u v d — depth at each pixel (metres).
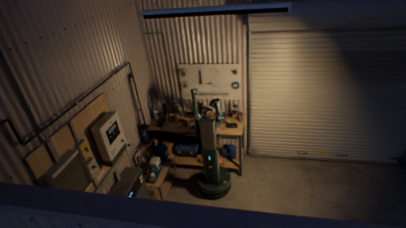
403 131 3.827
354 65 3.492
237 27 3.580
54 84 2.273
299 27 3.099
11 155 1.879
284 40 3.501
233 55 3.799
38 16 2.075
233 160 4.323
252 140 4.486
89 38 2.696
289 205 3.651
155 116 4.185
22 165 1.984
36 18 2.069
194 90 3.152
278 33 3.477
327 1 2.950
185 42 3.861
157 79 4.273
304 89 3.804
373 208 3.490
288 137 4.293
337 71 3.574
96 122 2.792
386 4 2.781
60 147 2.317
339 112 3.890
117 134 2.946
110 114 2.880
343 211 3.489
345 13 2.875
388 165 4.153
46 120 2.195
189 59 3.976
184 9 1.995
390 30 3.182
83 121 2.614
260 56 3.694
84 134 2.634
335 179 3.993
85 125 2.646
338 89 3.699
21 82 1.954
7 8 1.828
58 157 2.258
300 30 3.427
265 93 3.965
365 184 3.857
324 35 3.374
